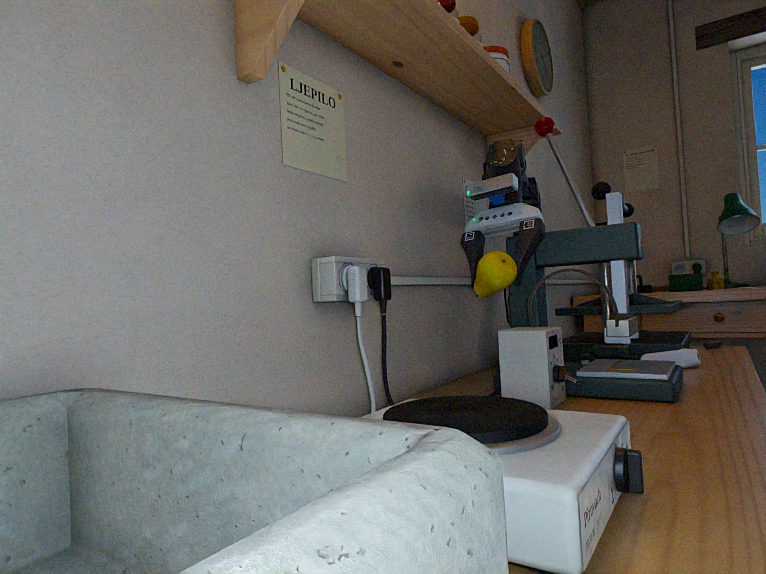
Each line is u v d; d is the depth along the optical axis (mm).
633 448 572
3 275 423
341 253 806
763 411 705
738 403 759
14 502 382
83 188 481
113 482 375
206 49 611
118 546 371
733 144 2218
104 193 498
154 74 551
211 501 309
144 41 543
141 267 525
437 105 1126
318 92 781
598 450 368
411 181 1008
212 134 610
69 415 414
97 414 388
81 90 485
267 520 281
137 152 529
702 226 2285
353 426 261
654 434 622
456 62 922
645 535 371
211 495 309
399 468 192
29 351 436
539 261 959
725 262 2127
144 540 352
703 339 2284
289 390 692
